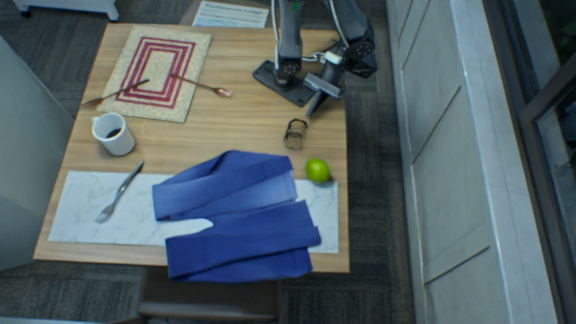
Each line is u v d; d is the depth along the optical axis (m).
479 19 1.236
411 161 1.779
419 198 1.671
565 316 0.832
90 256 0.965
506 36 1.177
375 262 1.715
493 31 1.188
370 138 1.984
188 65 1.219
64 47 2.217
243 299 1.193
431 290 1.481
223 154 1.075
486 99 1.102
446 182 1.379
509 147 1.036
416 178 1.723
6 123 1.321
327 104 1.168
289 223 0.999
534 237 0.930
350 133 1.995
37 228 1.440
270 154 1.092
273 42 1.270
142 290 1.201
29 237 1.483
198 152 1.094
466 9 1.254
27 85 1.546
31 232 1.453
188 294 1.197
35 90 1.607
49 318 1.595
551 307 0.861
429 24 1.618
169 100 1.162
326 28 2.301
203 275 0.943
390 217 1.805
